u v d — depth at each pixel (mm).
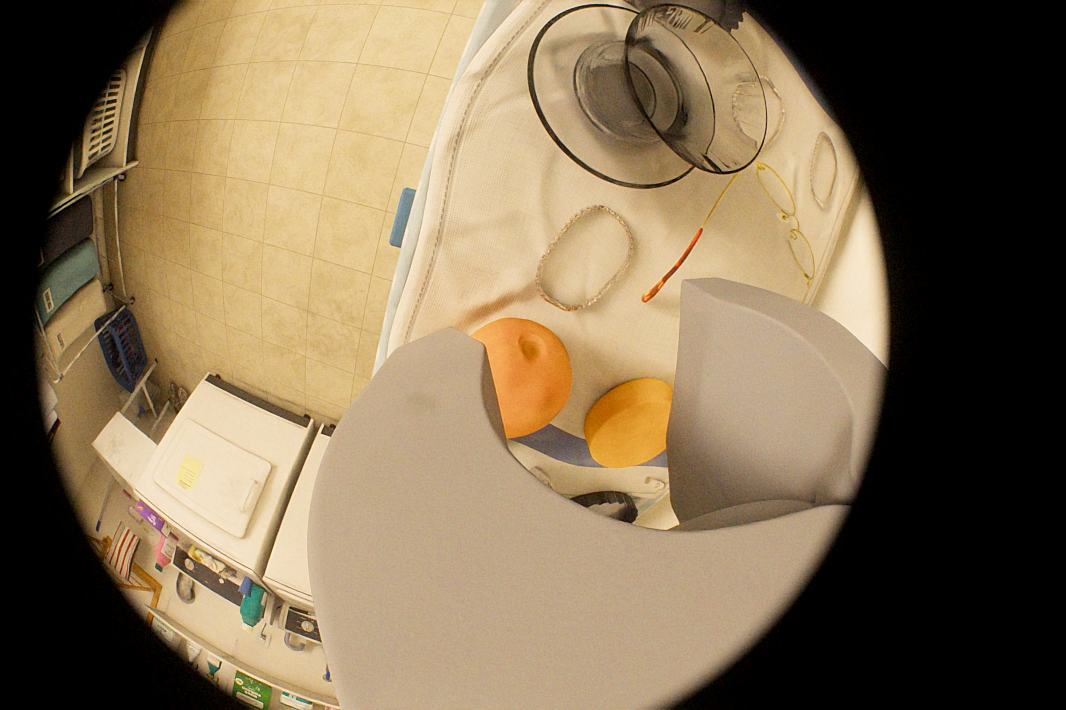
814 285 176
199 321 1387
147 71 646
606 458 256
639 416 229
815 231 152
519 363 177
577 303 216
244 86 814
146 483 867
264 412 1492
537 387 176
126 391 1534
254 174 1008
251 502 1086
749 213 164
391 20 721
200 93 796
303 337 1369
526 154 171
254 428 1398
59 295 651
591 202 181
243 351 1452
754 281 189
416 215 197
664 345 226
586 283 208
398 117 909
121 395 1537
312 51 769
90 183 620
